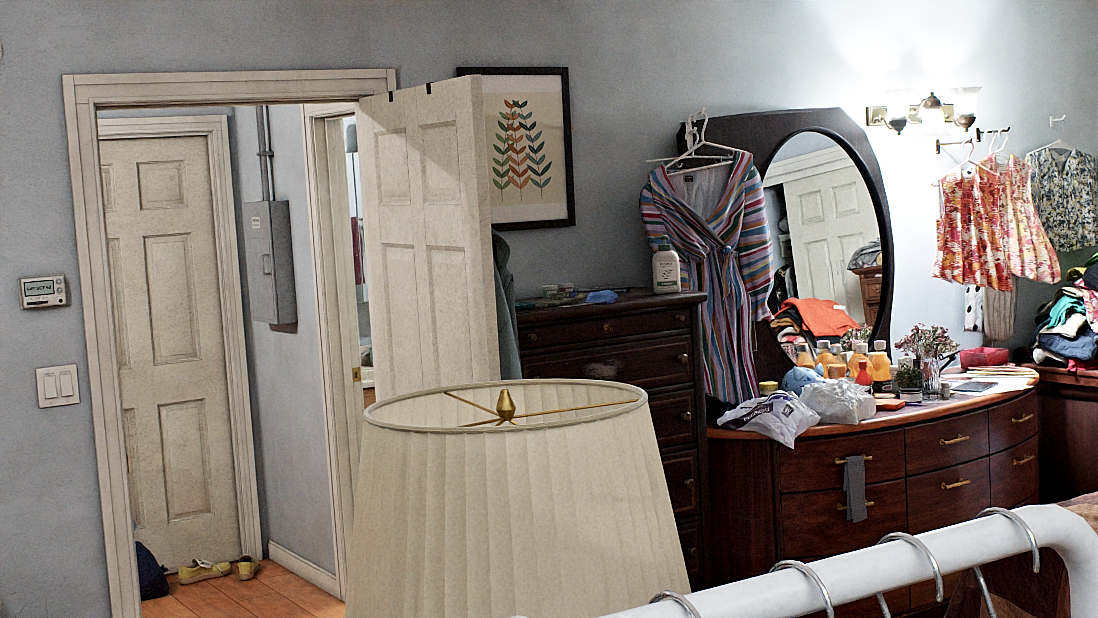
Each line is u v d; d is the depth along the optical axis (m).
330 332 5.795
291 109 5.903
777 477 4.889
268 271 6.058
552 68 4.896
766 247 5.211
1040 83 6.234
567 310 4.469
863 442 4.908
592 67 5.005
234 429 6.592
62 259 4.090
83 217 4.097
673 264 4.743
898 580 0.739
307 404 6.090
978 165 5.799
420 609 1.330
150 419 6.411
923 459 5.037
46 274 4.068
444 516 1.322
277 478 6.517
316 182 5.736
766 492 4.900
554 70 4.900
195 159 6.458
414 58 4.642
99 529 4.185
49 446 4.097
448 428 1.325
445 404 1.593
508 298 4.110
